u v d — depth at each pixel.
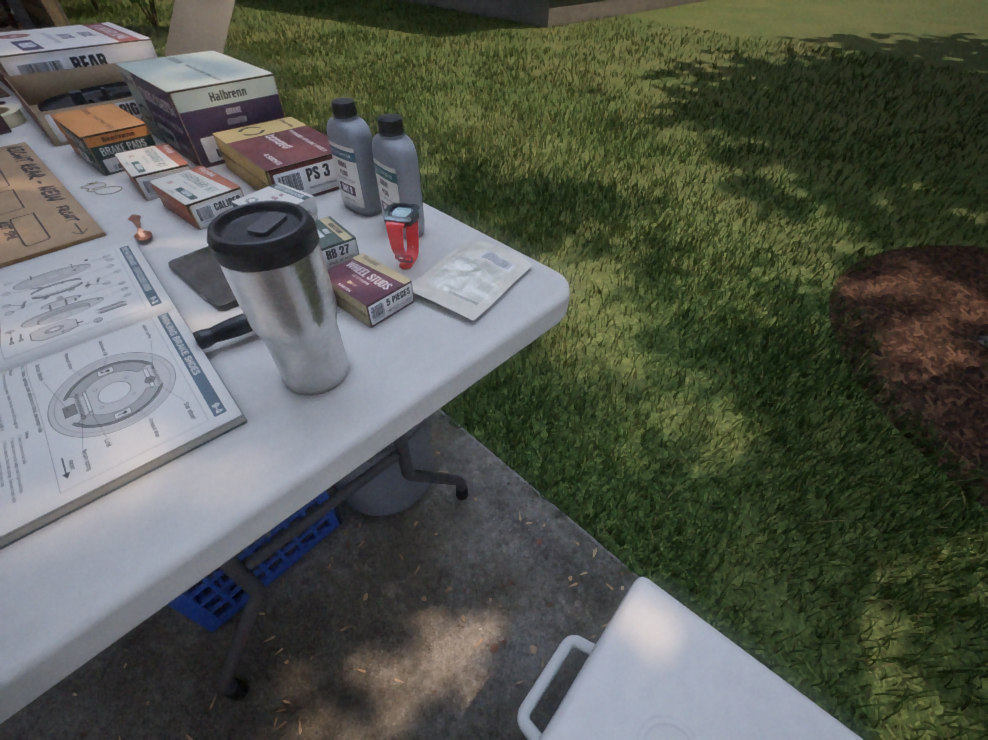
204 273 0.588
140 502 0.370
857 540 1.089
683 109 3.589
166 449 0.393
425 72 4.246
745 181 2.610
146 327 0.493
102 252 0.615
